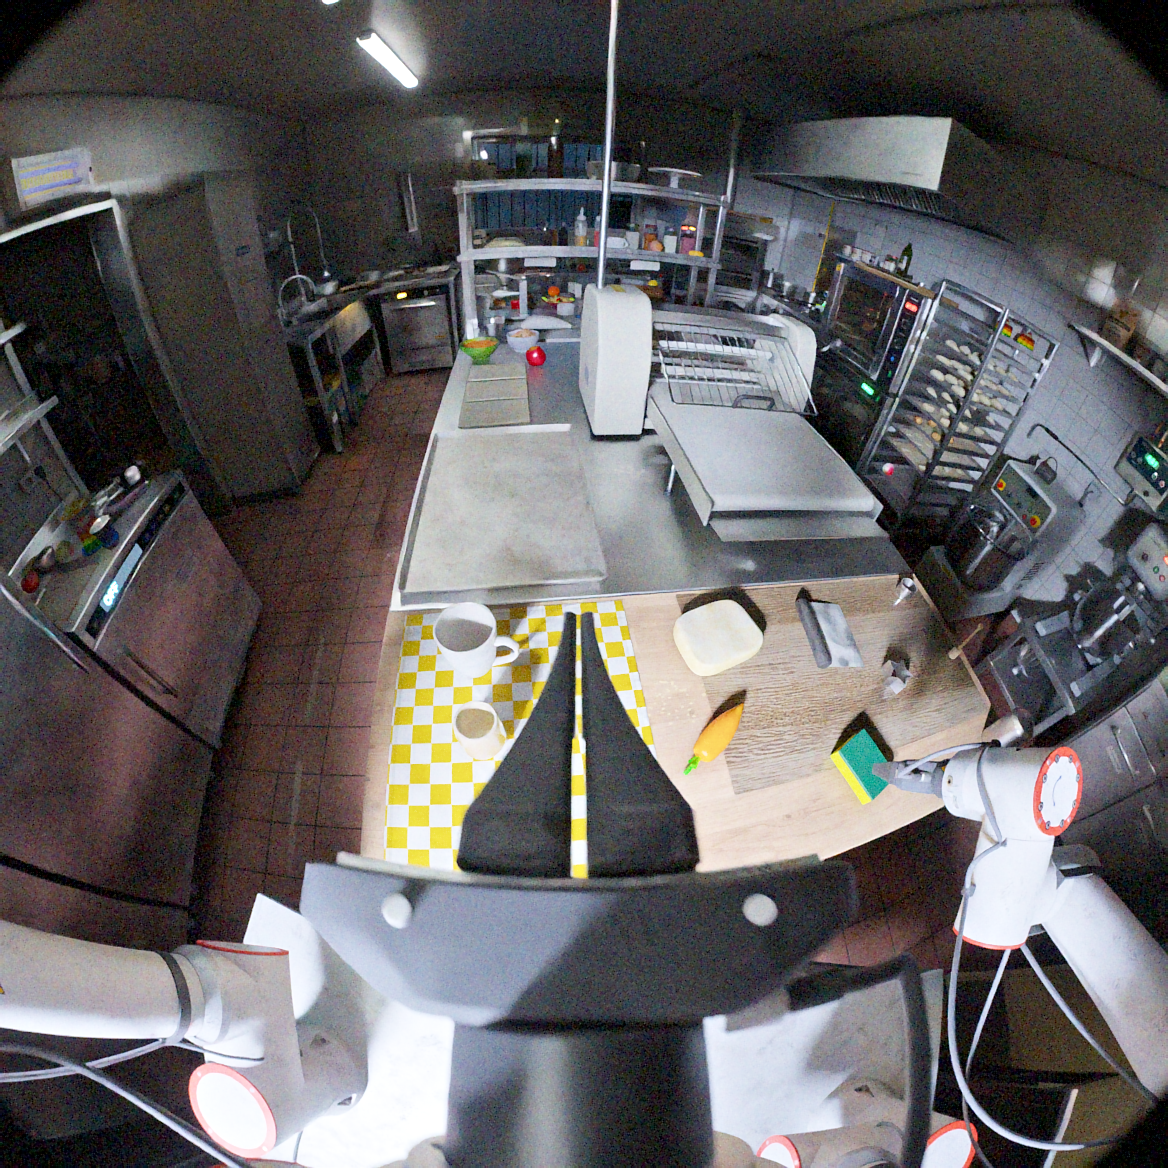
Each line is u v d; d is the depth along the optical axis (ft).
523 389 4.432
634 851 0.253
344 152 7.518
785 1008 0.176
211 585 4.311
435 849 1.623
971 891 0.742
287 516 7.492
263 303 5.529
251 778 4.246
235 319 4.905
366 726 4.914
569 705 0.372
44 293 3.200
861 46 2.094
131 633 2.883
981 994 2.064
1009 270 4.269
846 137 4.376
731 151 8.299
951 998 0.500
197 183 3.929
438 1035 1.192
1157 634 2.645
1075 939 0.434
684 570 2.761
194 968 0.697
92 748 2.142
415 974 0.171
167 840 2.776
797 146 5.710
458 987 0.168
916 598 2.677
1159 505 2.537
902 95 3.182
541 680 2.208
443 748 1.938
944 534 7.780
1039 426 4.720
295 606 6.060
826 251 9.433
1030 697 4.629
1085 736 3.113
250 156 5.033
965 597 5.475
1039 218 3.018
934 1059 0.875
